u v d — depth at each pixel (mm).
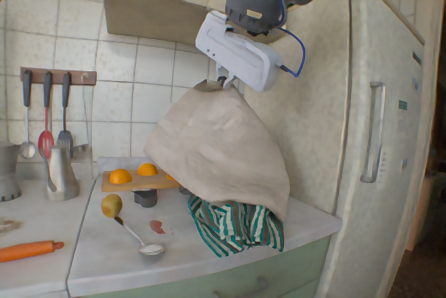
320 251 500
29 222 350
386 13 486
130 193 562
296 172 660
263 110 807
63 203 467
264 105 801
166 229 395
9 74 528
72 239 330
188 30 671
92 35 635
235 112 478
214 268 320
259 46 360
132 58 723
